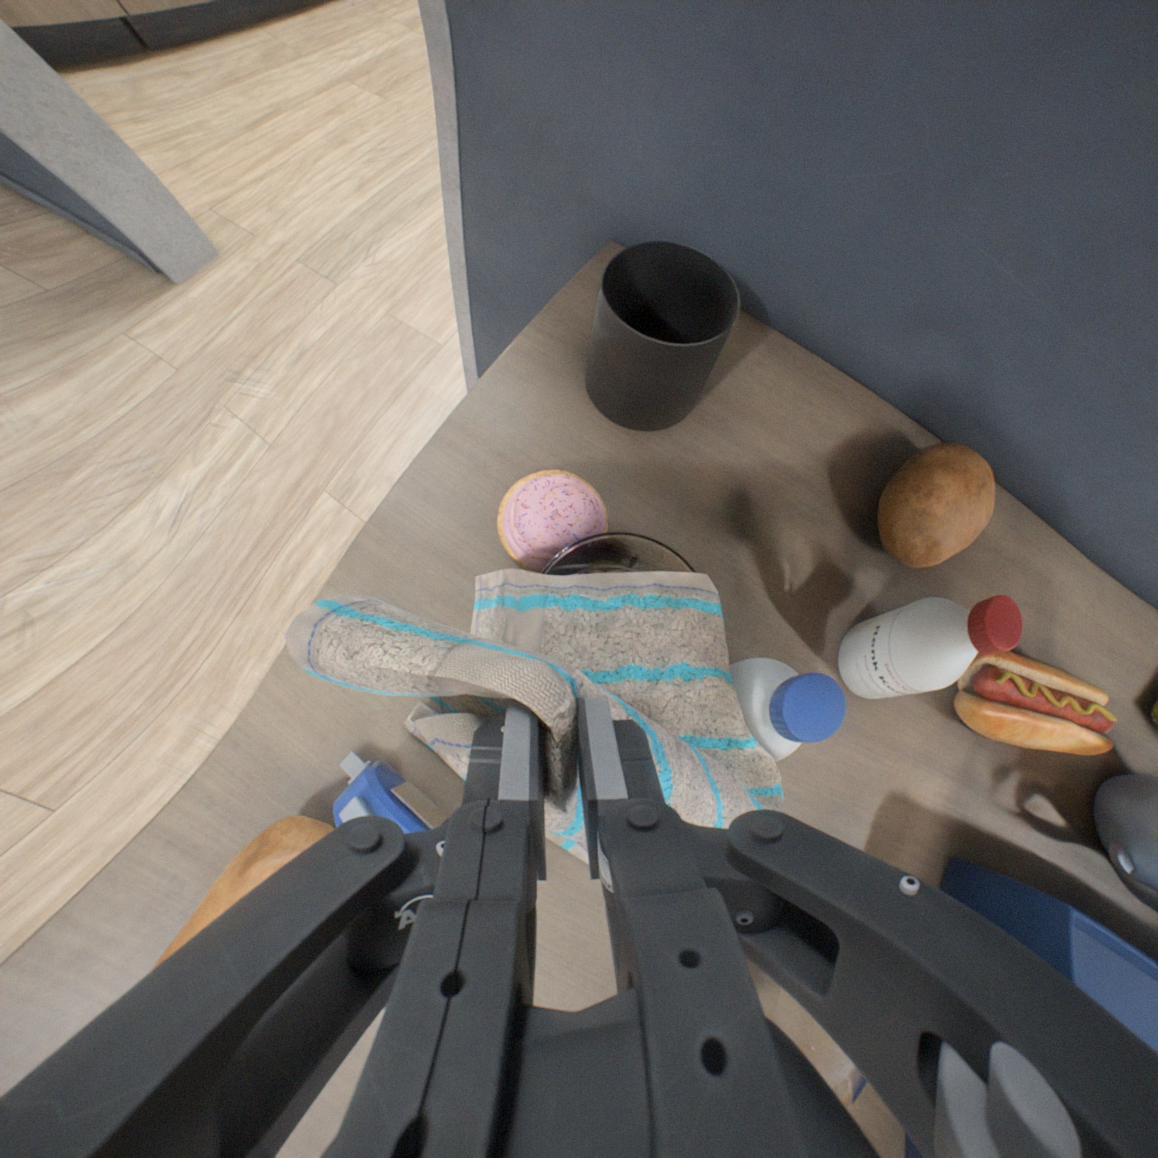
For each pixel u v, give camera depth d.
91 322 1.227
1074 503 0.405
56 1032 0.222
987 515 0.354
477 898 0.060
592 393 0.382
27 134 1.002
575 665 0.238
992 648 0.237
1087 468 0.370
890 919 0.058
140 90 1.549
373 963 0.064
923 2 0.211
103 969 0.228
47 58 1.496
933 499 0.350
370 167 1.609
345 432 1.268
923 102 0.242
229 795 0.255
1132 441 0.328
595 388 0.373
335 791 0.270
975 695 0.353
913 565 0.362
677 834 0.077
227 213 1.438
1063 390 0.334
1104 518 0.396
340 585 0.315
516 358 0.395
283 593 1.102
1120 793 0.335
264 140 1.578
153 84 1.570
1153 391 0.293
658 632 0.247
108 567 1.028
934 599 0.295
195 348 1.258
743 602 0.362
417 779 0.284
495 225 0.507
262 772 0.263
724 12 0.252
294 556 1.137
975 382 0.380
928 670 0.276
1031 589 0.411
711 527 0.376
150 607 1.016
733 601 0.361
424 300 1.443
